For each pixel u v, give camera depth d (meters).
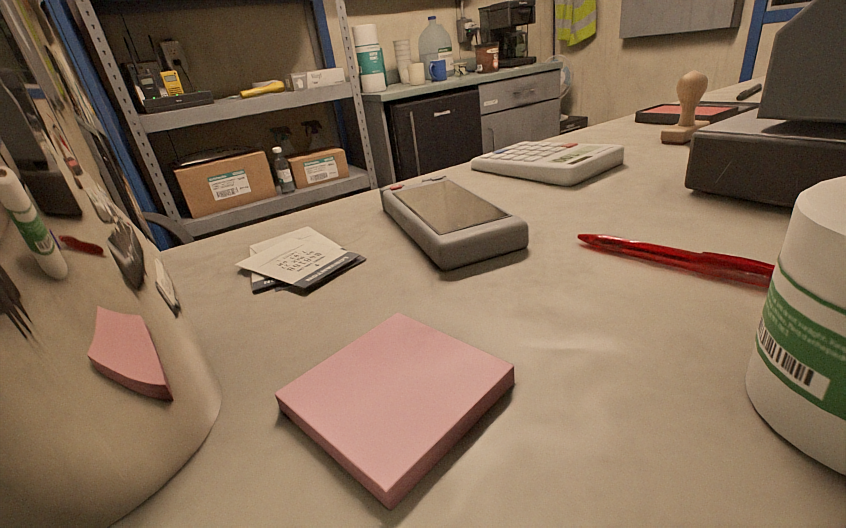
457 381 0.181
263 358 0.228
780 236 0.278
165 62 1.832
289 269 0.311
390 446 0.155
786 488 0.135
